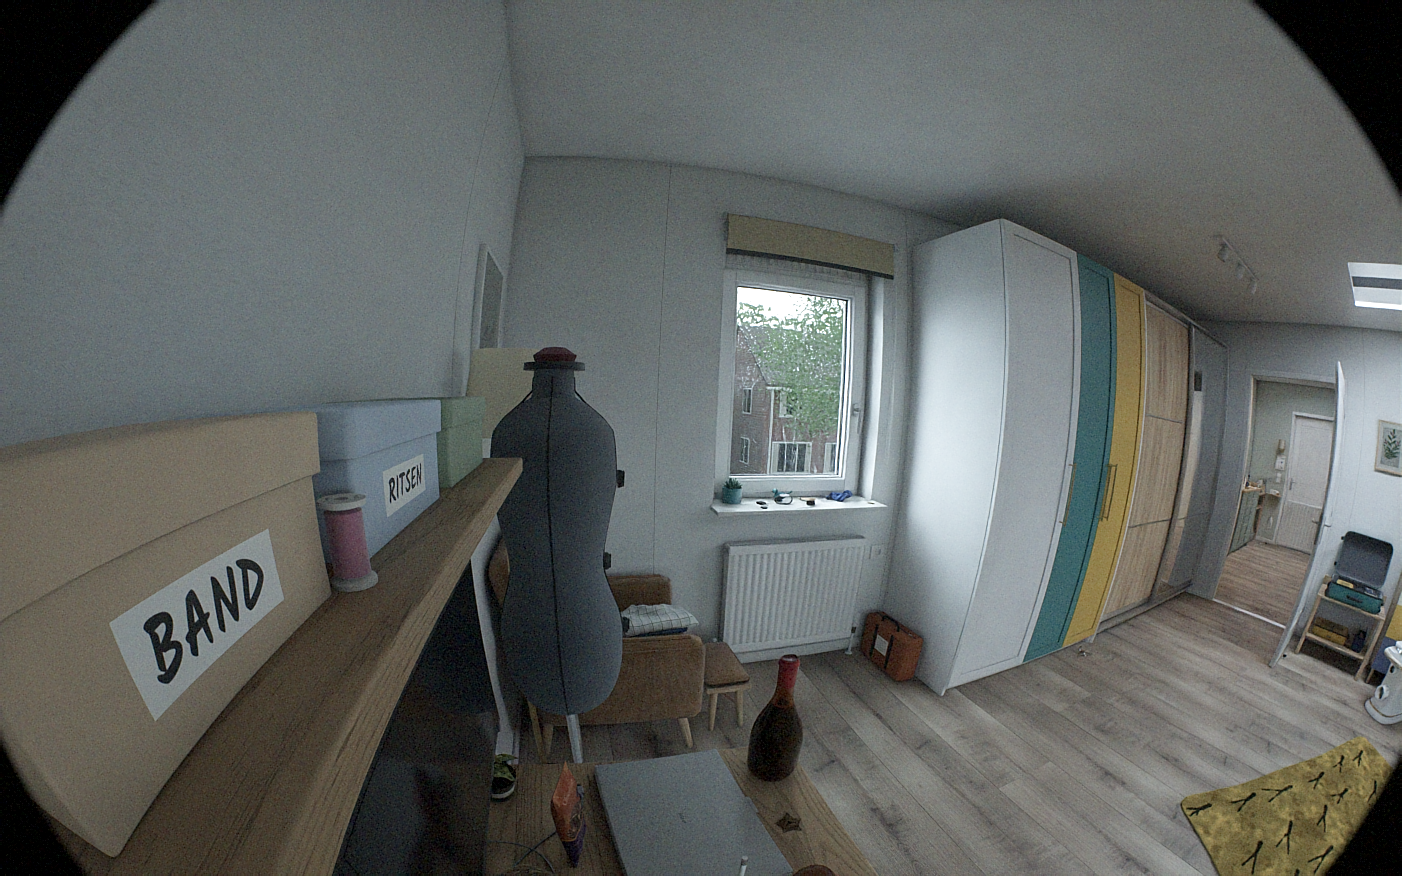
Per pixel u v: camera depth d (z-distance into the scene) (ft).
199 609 0.273
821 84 3.668
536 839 1.783
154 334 0.553
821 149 5.244
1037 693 6.200
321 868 0.183
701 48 3.158
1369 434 3.553
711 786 2.235
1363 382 3.564
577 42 2.957
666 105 4.310
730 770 2.465
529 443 2.363
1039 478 6.054
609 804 2.042
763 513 6.899
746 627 7.367
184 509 0.262
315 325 1.338
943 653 6.617
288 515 0.469
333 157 1.112
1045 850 3.051
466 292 3.668
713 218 6.290
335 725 0.313
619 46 3.087
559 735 5.590
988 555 6.014
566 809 1.569
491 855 1.611
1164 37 1.185
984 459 6.024
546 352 2.688
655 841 1.799
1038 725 5.371
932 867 3.245
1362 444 3.797
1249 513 11.822
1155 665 6.190
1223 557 8.147
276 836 0.167
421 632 0.588
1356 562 3.805
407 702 0.979
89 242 0.274
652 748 5.501
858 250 6.726
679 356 6.600
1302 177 1.522
